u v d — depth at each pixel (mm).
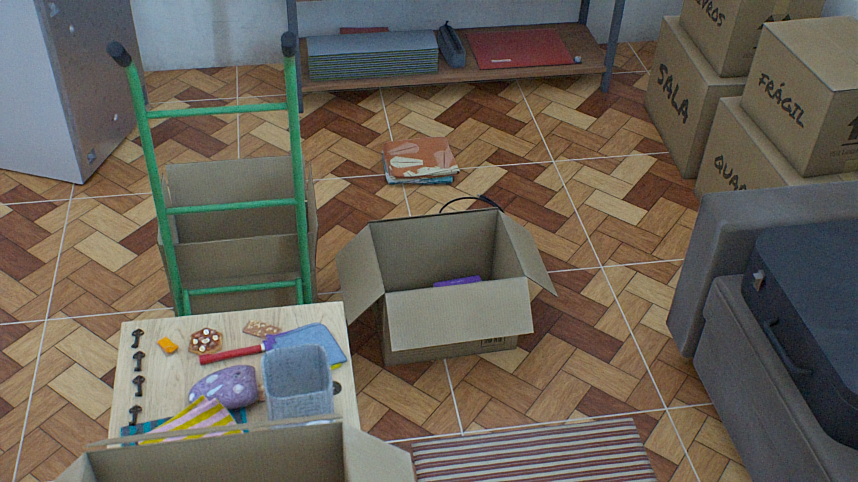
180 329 1980
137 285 2861
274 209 2721
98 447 2400
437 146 3366
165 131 3500
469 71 3658
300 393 1855
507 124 3592
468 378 2608
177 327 1984
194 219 2698
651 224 3148
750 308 2213
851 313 2006
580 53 3788
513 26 3951
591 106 3705
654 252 3038
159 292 2840
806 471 1949
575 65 3713
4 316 2747
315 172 3326
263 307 2565
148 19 3680
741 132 2911
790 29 2769
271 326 1987
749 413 2232
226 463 1463
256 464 1478
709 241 2329
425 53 3569
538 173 3354
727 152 3012
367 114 3622
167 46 3770
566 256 3013
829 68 2597
